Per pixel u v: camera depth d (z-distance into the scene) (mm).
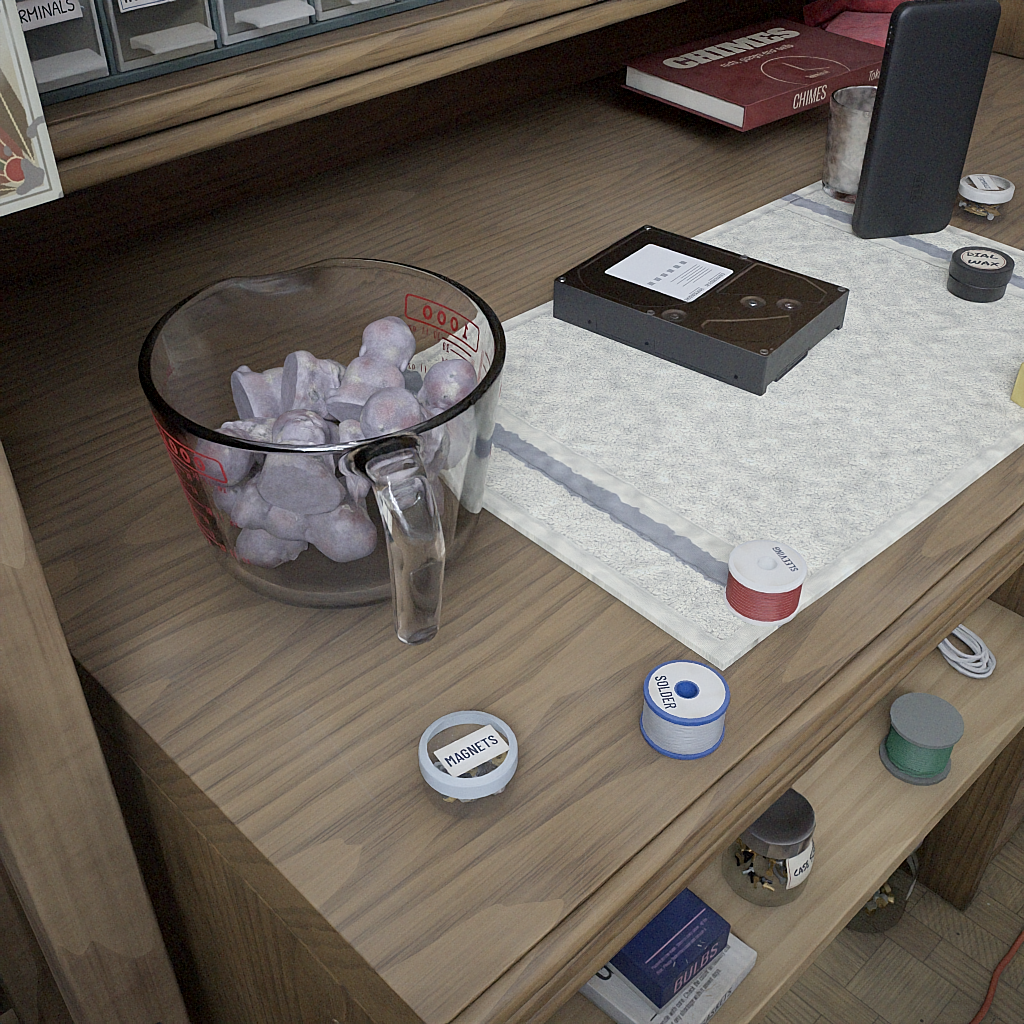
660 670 470
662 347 688
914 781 828
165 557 560
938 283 766
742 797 455
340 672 500
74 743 453
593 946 416
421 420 471
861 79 929
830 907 753
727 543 560
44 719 437
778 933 739
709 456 616
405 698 489
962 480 598
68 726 447
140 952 539
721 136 984
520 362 691
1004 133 987
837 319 708
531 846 431
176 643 515
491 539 570
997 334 714
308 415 520
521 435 632
